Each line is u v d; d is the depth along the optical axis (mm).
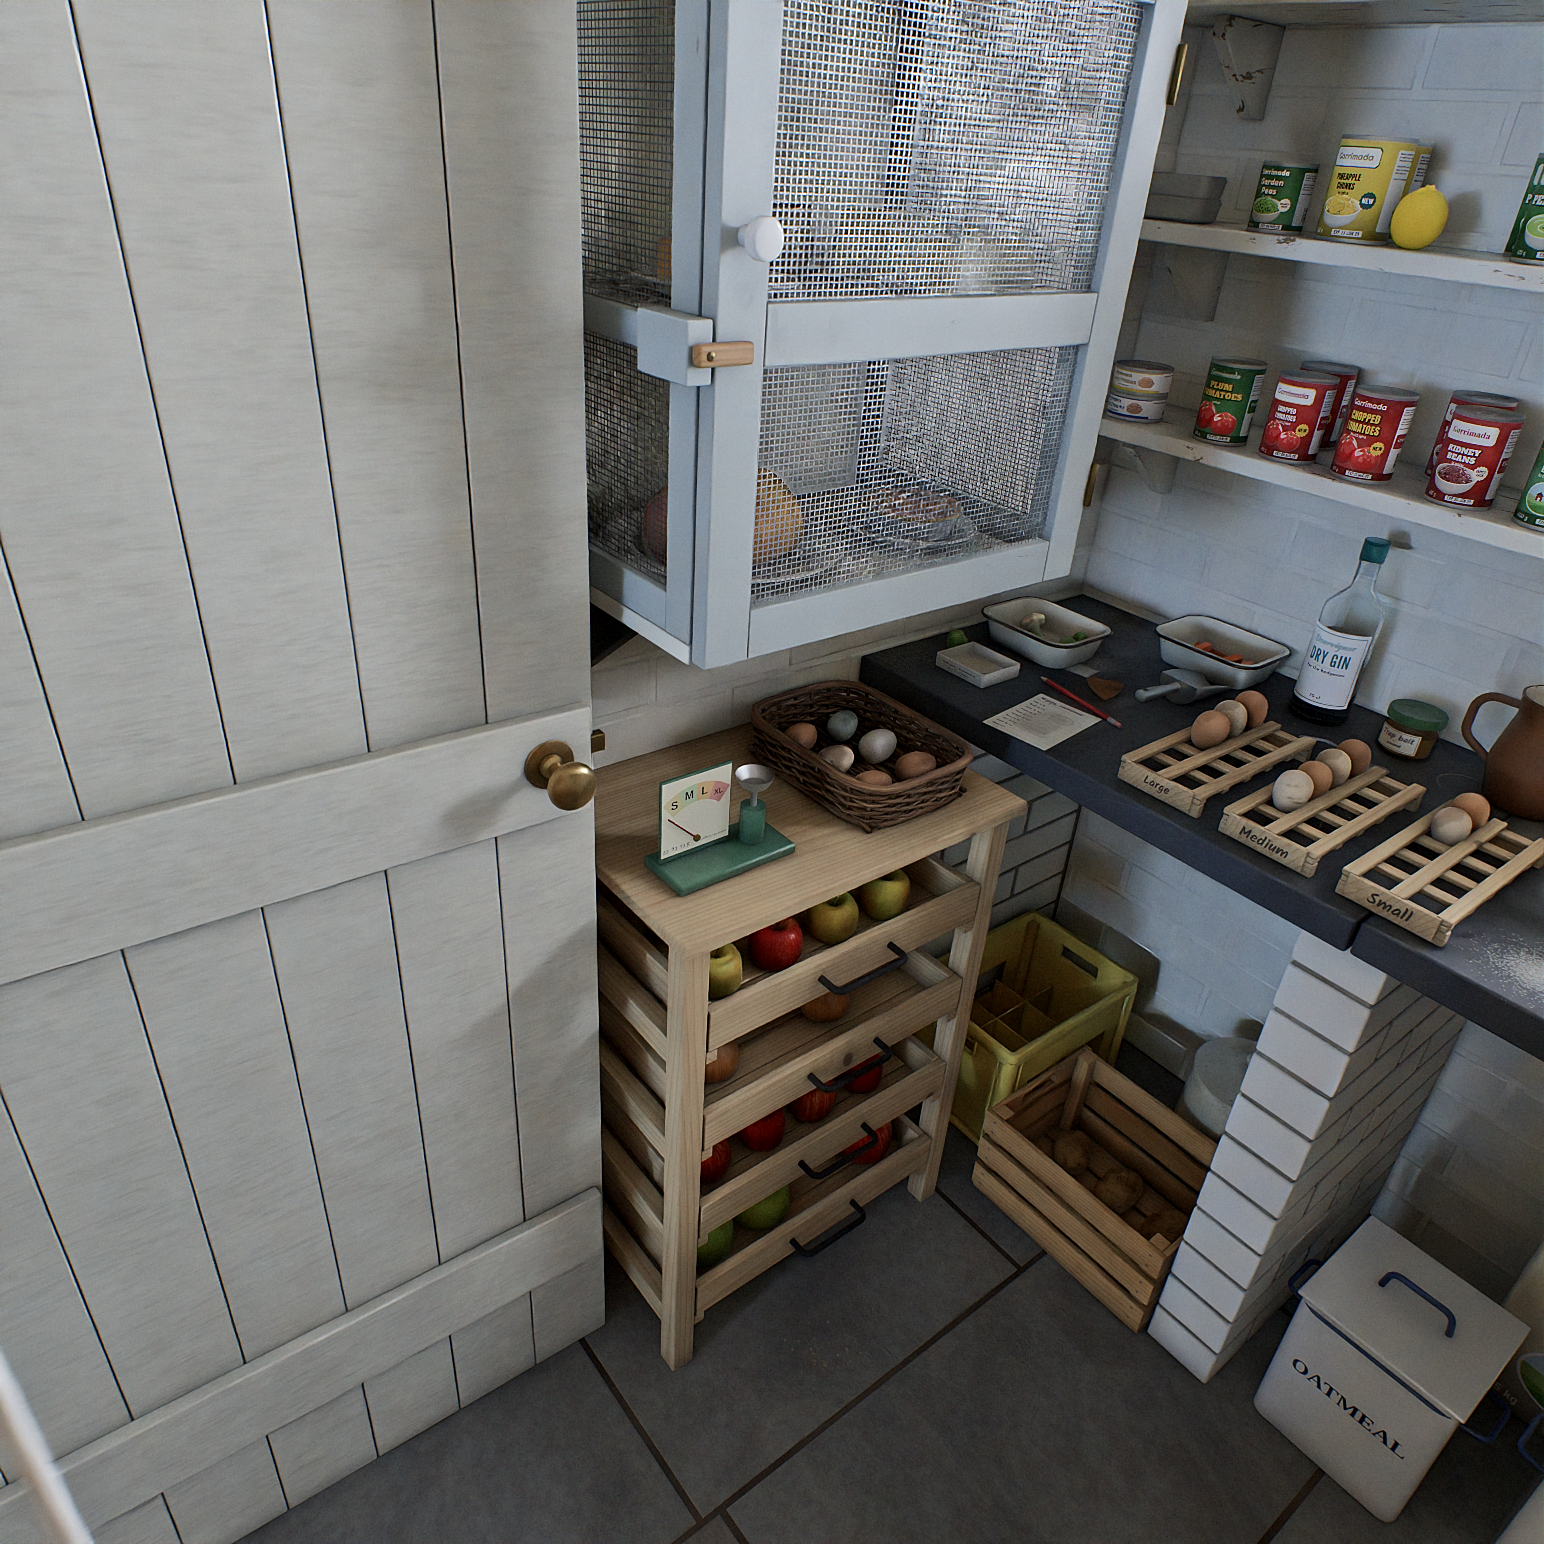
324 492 875
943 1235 1827
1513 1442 1589
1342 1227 1785
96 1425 1153
